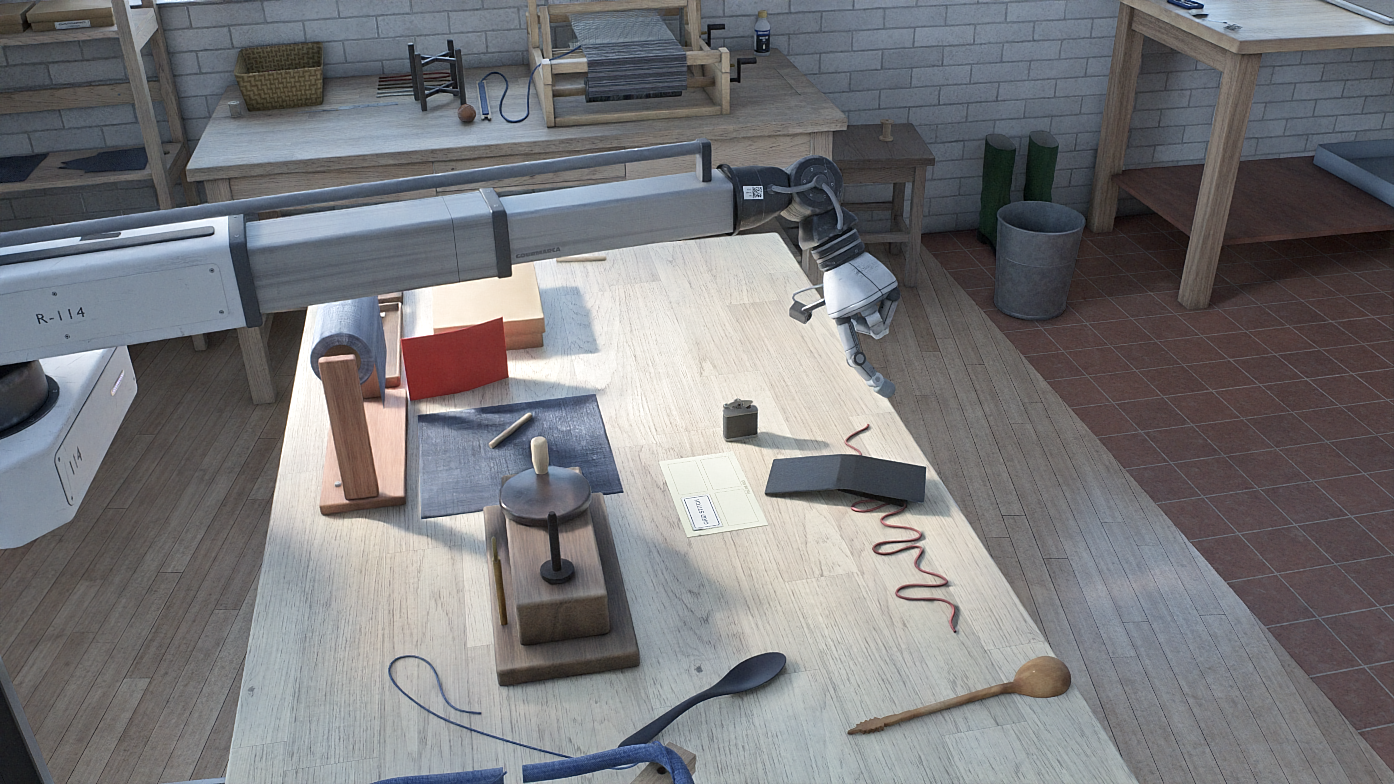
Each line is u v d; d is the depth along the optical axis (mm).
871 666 1188
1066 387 3359
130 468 3051
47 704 2329
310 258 1233
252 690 1165
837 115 3234
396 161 3033
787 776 1068
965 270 4036
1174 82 4210
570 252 1337
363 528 1391
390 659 1202
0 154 3541
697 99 3371
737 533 1377
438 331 1719
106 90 3495
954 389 3356
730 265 2014
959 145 4166
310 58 3558
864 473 1442
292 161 2979
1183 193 4038
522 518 1265
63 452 1194
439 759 1088
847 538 1367
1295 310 3761
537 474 1331
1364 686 2336
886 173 3727
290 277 1235
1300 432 3144
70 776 2171
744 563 1330
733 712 1136
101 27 3186
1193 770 2164
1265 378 3392
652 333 1805
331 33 3568
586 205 1319
